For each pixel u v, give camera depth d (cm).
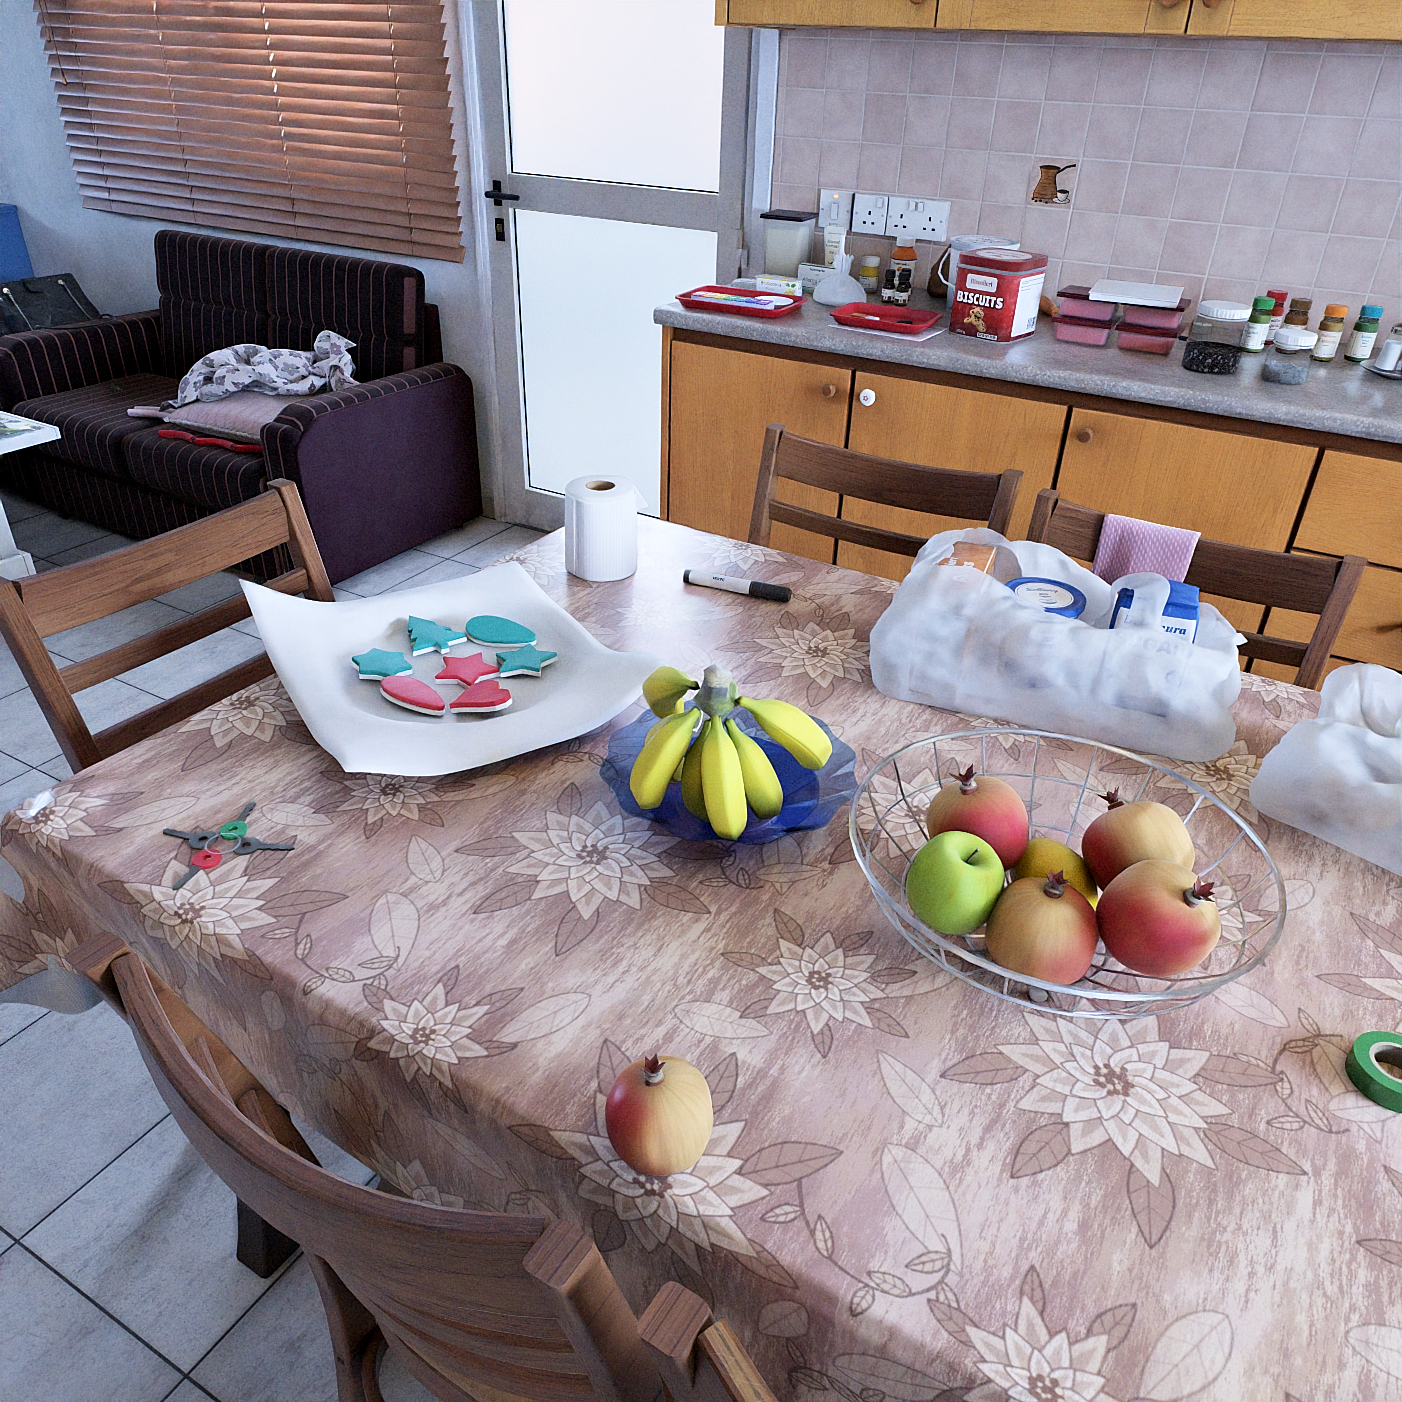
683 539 166.6
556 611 137.2
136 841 101.3
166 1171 158.2
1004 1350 63.9
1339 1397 62.2
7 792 234.5
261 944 90.4
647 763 95.3
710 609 146.3
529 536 363.0
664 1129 69.8
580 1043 82.5
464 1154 84.3
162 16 343.7
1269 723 125.3
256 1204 66.2
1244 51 216.2
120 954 72.8
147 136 368.3
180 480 315.2
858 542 177.7
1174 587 121.1
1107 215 241.0
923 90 248.3
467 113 308.6
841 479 176.3
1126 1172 74.3
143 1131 163.8
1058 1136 76.6
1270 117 218.8
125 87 364.9
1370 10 178.6
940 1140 76.1
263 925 92.3
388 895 96.0
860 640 139.9
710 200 284.9
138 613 307.4
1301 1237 70.6
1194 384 196.6
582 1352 63.9
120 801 106.4
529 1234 56.7
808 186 270.9
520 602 139.7
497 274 328.8
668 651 135.9
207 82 345.4
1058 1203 72.2
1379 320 224.7
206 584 324.6
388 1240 59.7
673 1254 73.3
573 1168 75.1
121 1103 167.9
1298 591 140.7
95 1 354.5
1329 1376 63.2
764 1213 70.9
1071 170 240.4
